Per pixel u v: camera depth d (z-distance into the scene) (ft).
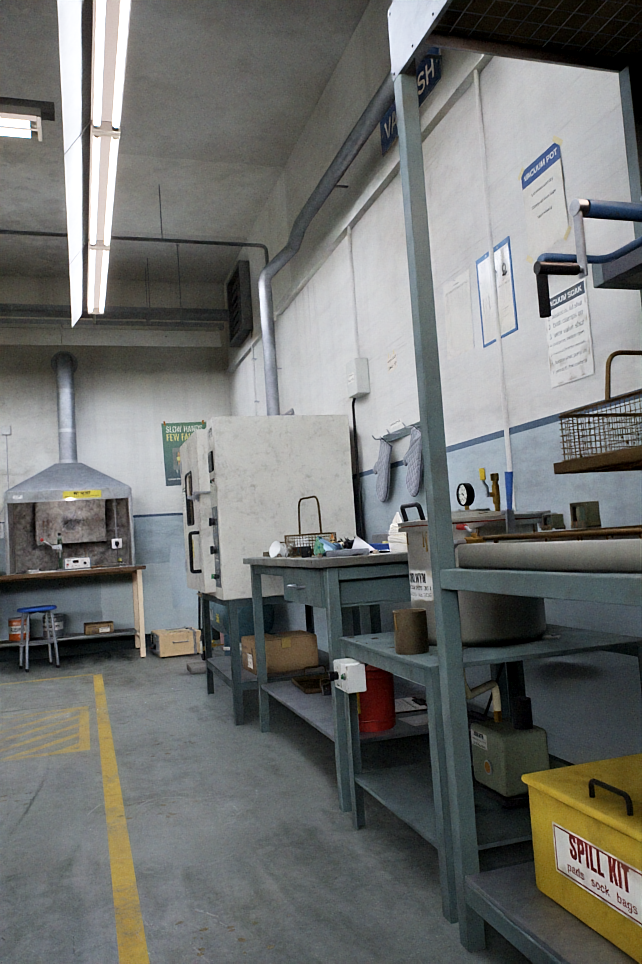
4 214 18.471
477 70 8.818
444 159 9.831
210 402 23.886
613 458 4.448
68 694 15.743
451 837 5.574
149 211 18.836
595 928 4.334
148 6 11.749
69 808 8.608
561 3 5.573
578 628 7.138
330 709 9.547
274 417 12.637
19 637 20.776
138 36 12.417
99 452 22.763
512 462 8.592
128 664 19.407
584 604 7.462
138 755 10.656
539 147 7.854
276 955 5.251
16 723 13.280
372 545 9.360
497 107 8.581
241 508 12.337
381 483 11.820
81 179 11.626
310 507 12.680
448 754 5.288
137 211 18.791
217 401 23.954
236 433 12.424
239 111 14.757
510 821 6.061
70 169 10.872
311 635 12.864
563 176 7.495
